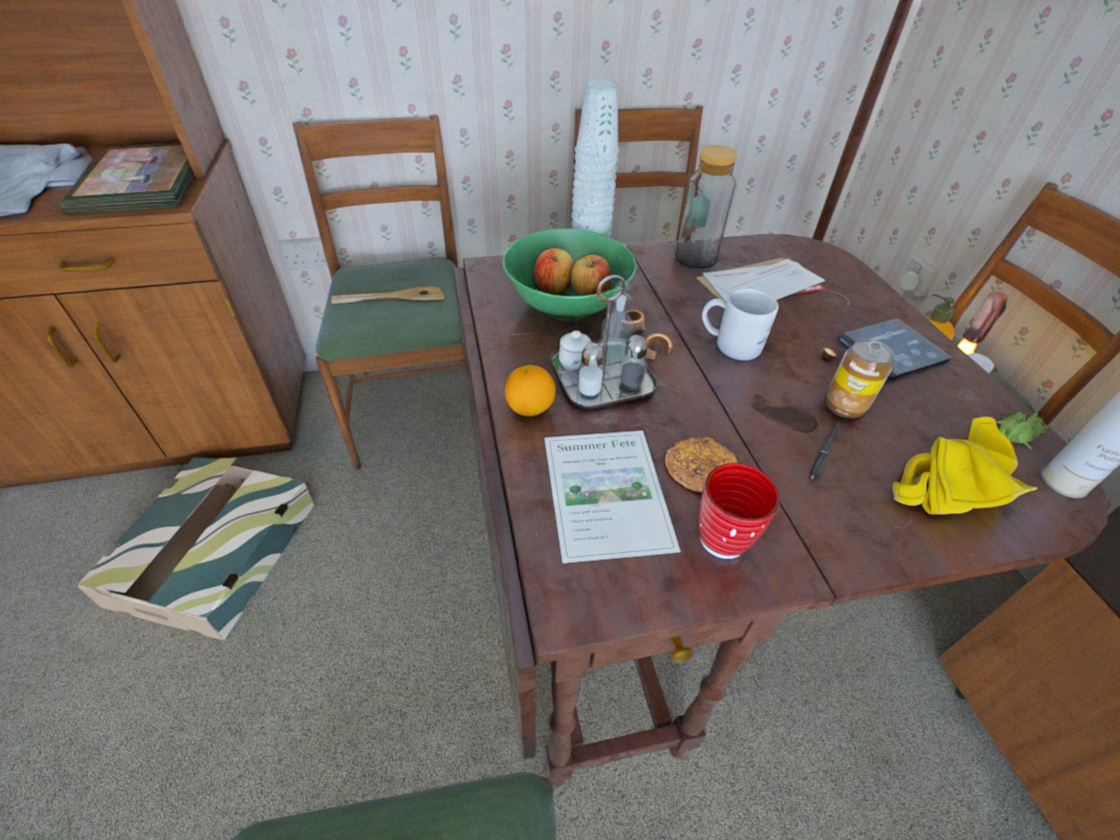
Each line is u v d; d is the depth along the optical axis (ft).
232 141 4.999
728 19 5.128
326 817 2.460
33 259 3.978
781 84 5.621
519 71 5.076
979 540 2.441
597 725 4.135
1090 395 4.358
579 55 5.085
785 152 6.126
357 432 6.115
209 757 3.938
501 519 2.548
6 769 3.862
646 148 5.788
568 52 5.051
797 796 3.853
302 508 5.245
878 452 2.785
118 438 5.172
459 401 6.488
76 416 4.923
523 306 3.588
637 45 5.124
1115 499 4.282
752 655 4.519
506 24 4.813
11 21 4.111
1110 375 4.208
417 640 4.543
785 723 4.173
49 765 3.884
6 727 4.041
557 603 2.191
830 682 4.386
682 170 6.029
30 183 4.115
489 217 5.955
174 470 5.696
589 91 3.195
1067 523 2.517
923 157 5.548
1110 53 3.954
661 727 3.681
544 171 5.739
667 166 5.965
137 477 5.625
